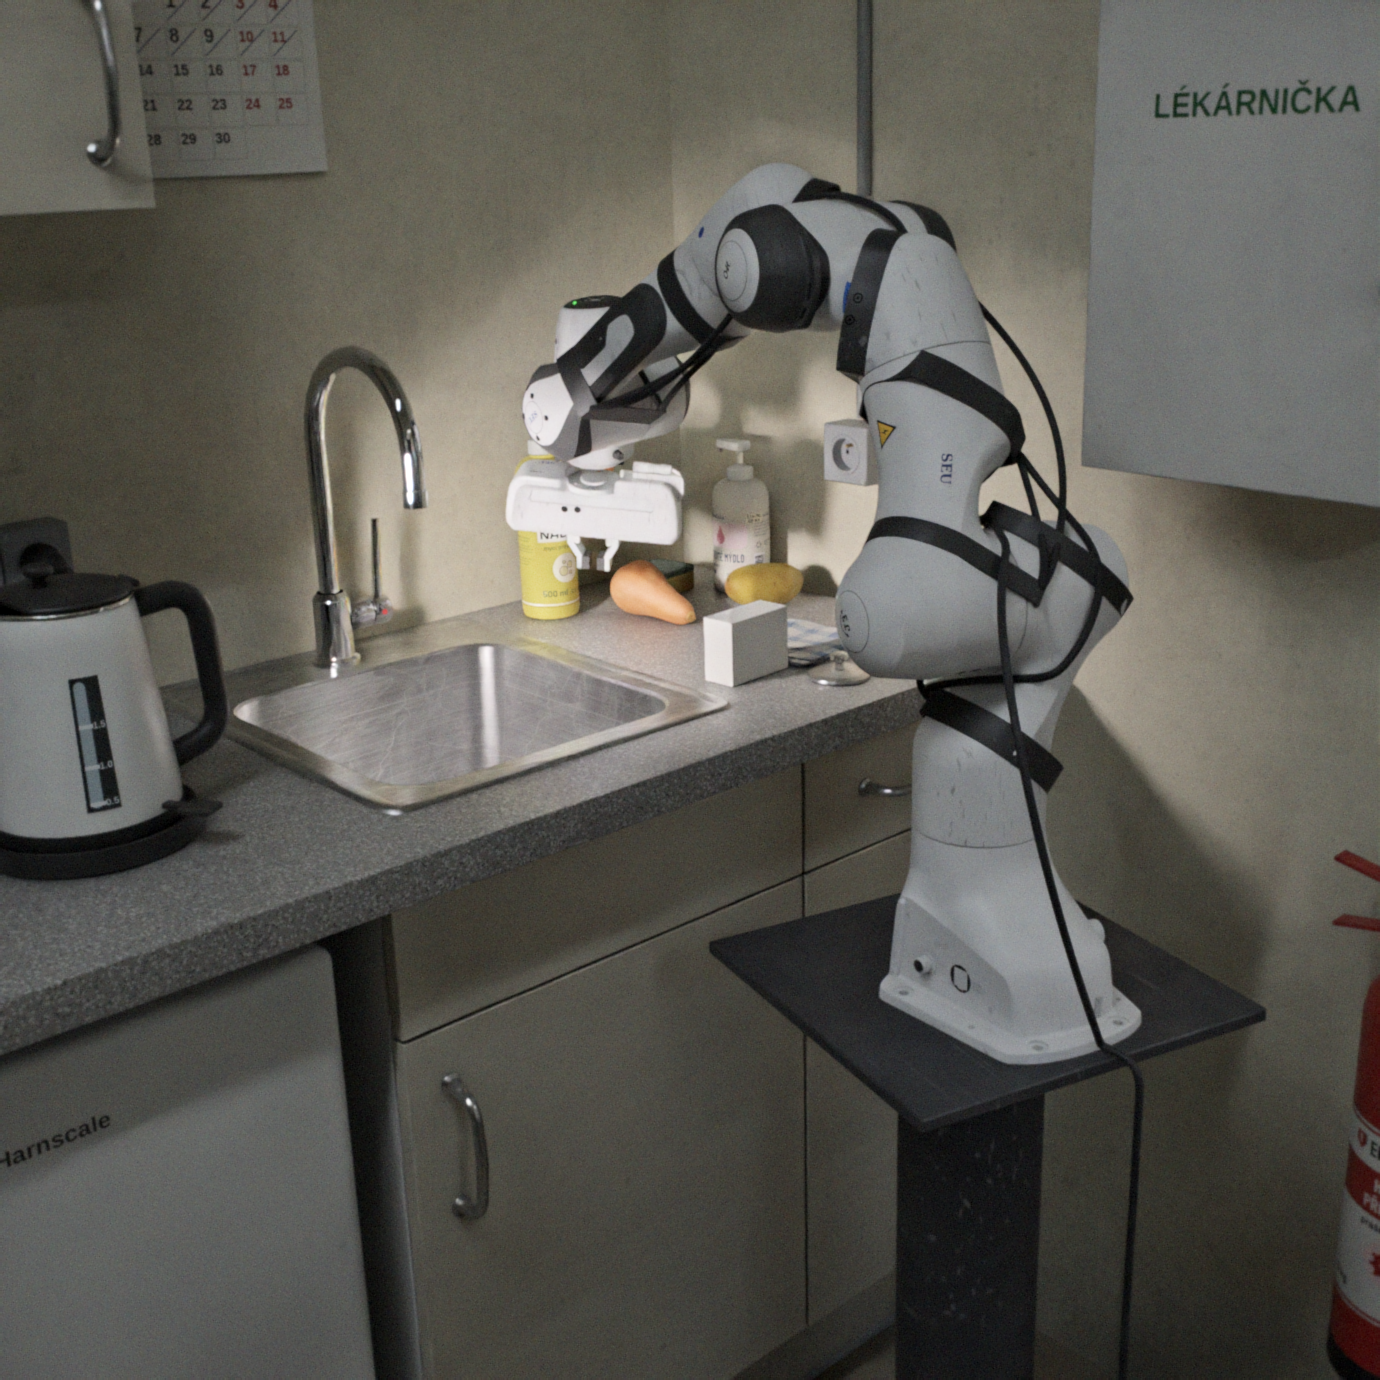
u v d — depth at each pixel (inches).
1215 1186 75.49
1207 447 60.64
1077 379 71.12
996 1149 57.06
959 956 54.09
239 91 69.86
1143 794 73.50
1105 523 71.74
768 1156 73.04
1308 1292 73.07
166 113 68.03
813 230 54.75
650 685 71.28
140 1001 49.39
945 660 51.29
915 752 54.89
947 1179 57.66
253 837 57.08
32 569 53.82
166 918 51.26
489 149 78.86
